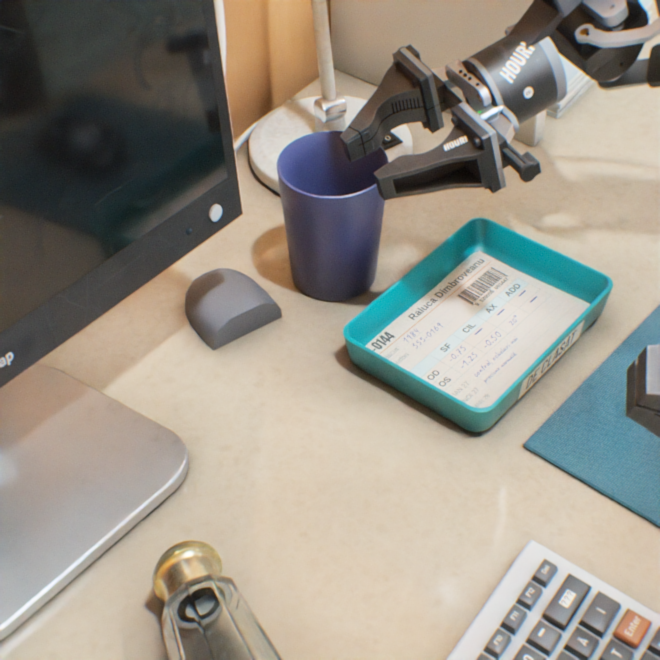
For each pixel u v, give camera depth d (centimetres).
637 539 80.9
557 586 76.6
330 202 91.0
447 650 75.1
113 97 77.4
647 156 111.2
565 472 85.0
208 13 81.4
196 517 82.4
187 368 92.4
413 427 88.0
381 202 93.9
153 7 77.6
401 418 88.6
